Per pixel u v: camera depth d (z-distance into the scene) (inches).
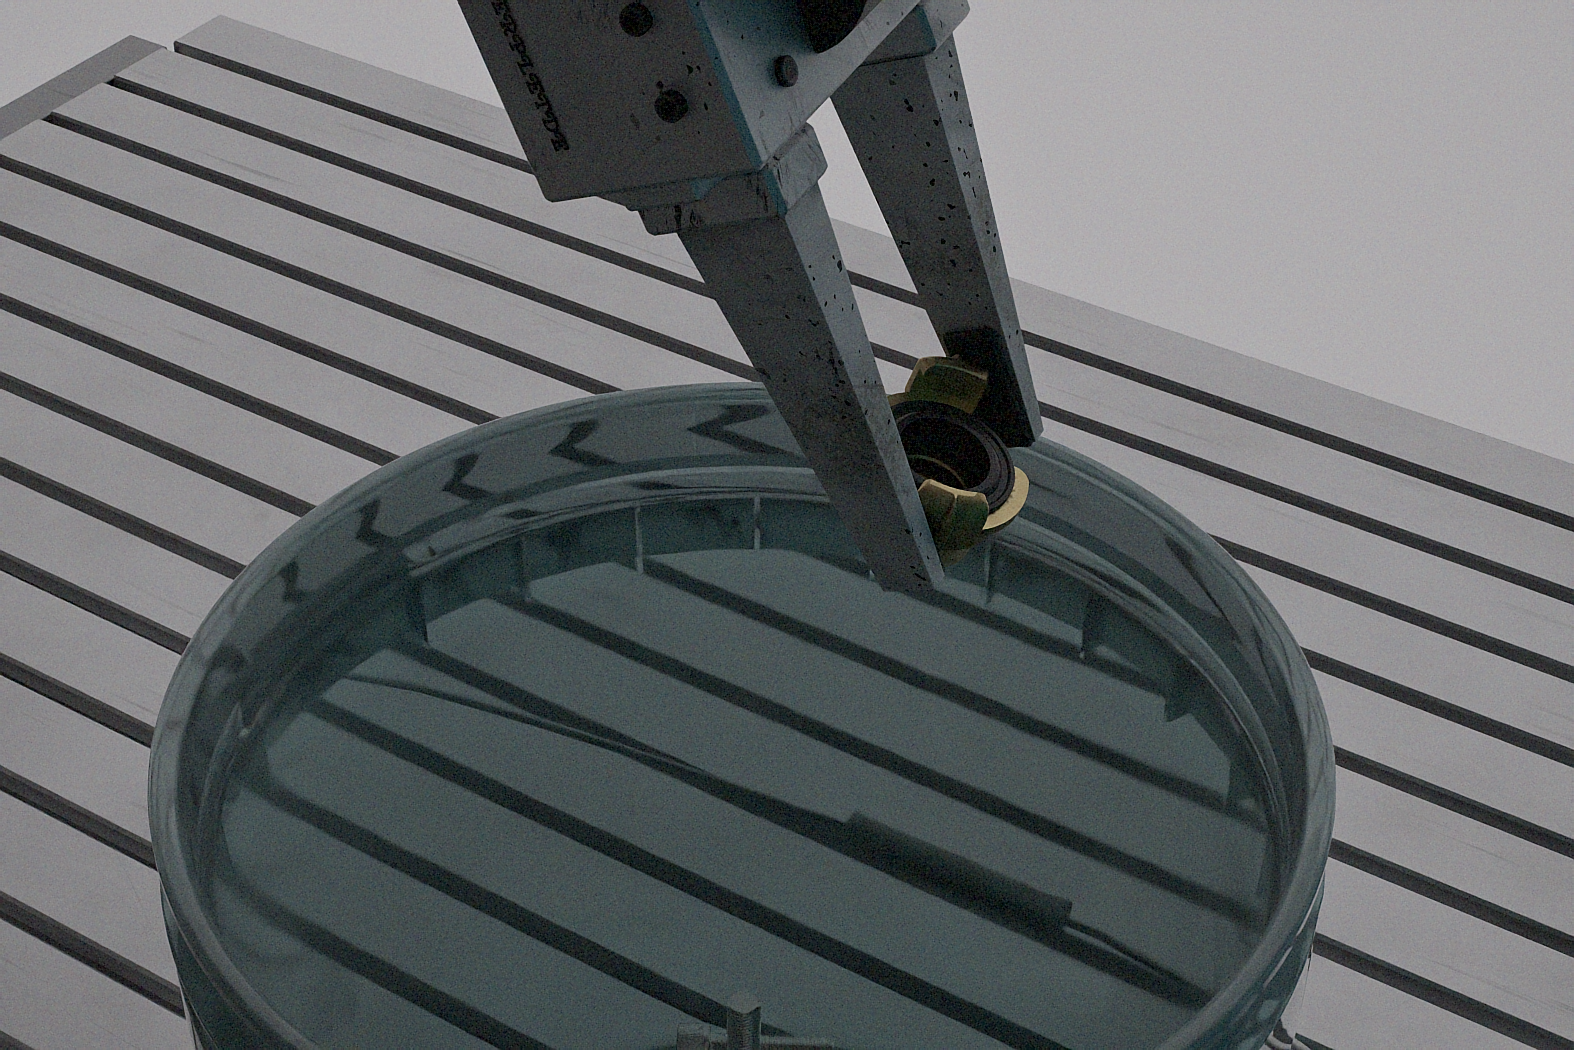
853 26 20.18
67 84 60.97
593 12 19.58
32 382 51.30
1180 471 49.25
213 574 46.66
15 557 47.02
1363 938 39.95
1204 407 50.88
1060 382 51.51
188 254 55.00
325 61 61.68
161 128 59.15
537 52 20.04
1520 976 39.36
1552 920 40.27
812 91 20.39
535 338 52.61
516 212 56.40
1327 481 49.03
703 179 20.11
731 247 21.36
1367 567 47.02
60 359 51.92
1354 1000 38.97
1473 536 47.75
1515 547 47.50
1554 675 45.18
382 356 52.08
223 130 59.10
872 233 55.82
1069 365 51.98
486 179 57.48
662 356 52.14
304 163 57.97
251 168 57.79
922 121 23.24
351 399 50.91
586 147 20.37
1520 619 45.91
